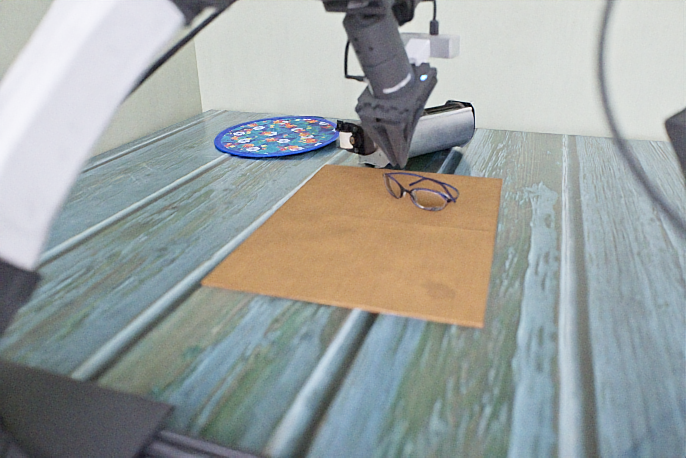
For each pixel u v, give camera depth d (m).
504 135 1.140
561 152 1.029
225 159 1.020
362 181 0.891
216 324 0.541
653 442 0.399
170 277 0.626
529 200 0.819
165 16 0.370
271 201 0.830
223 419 0.426
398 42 0.638
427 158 1.008
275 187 0.884
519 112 1.232
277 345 0.509
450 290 0.584
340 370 0.476
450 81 1.254
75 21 0.340
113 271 0.641
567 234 0.712
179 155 1.047
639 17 1.091
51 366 0.487
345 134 0.932
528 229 0.728
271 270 0.629
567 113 1.201
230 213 0.791
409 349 0.501
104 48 0.349
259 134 1.139
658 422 0.417
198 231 0.737
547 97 1.202
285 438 0.408
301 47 1.335
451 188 0.856
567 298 0.575
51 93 0.328
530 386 0.454
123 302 0.580
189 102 1.432
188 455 0.368
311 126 1.169
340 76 1.332
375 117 0.687
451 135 0.984
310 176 0.929
